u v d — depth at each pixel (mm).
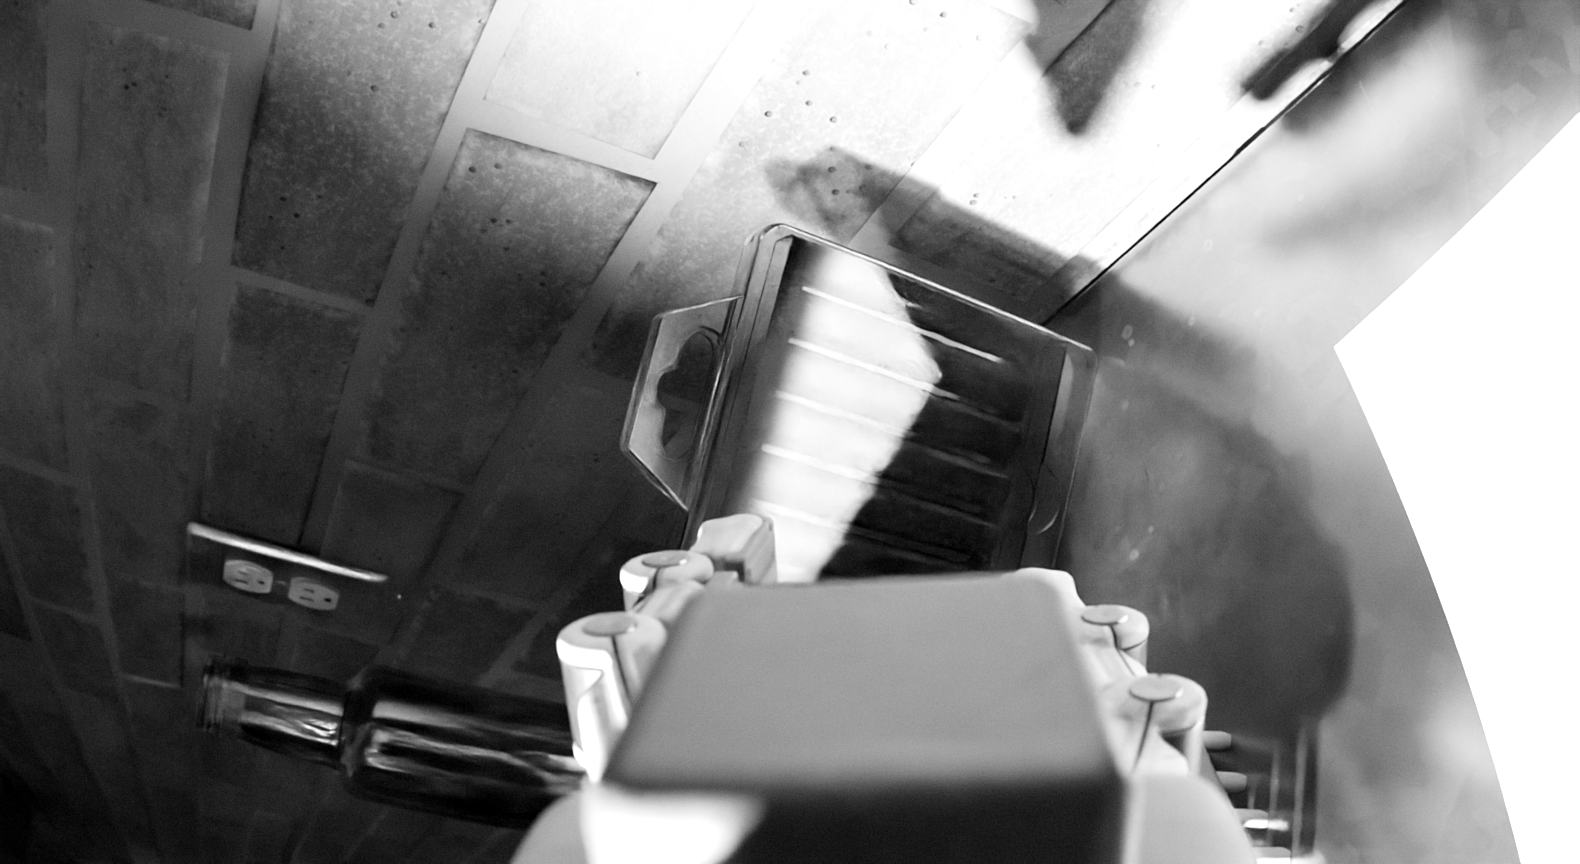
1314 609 242
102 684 743
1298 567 251
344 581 544
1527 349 200
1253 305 287
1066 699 64
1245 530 270
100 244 334
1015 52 285
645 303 373
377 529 508
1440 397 221
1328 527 245
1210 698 265
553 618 596
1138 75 286
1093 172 318
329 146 305
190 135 297
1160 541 298
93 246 334
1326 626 237
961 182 324
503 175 319
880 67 290
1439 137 234
